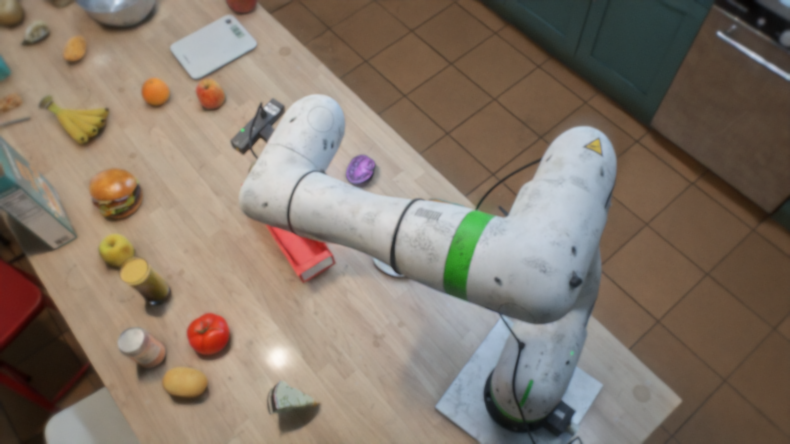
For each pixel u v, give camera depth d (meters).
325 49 3.039
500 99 2.842
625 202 2.558
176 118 1.714
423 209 0.820
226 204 1.575
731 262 2.410
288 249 1.503
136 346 1.283
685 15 2.151
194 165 1.636
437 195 1.558
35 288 1.776
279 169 0.922
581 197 0.775
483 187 2.624
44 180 1.559
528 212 0.779
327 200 0.875
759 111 2.137
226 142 1.667
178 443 1.301
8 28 1.912
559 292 0.734
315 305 1.433
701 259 2.422
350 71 2.965
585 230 0.765
